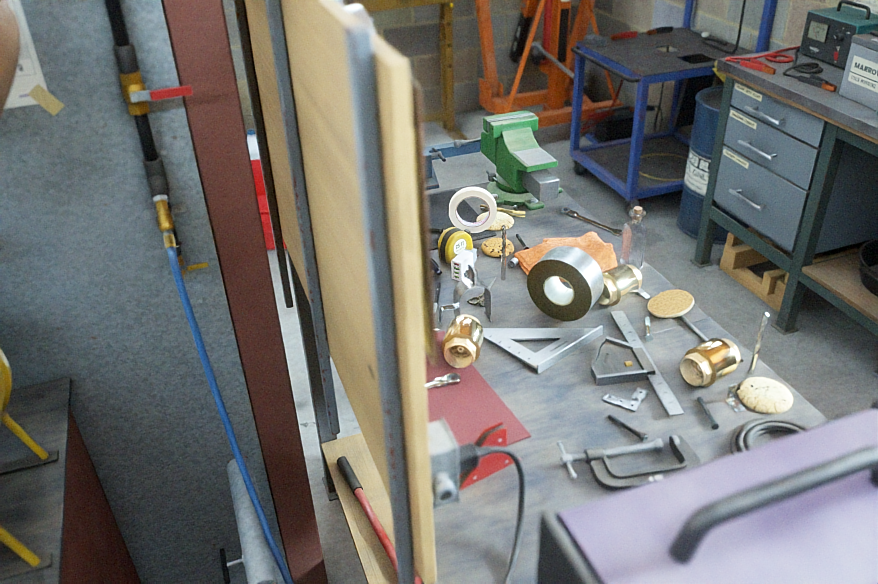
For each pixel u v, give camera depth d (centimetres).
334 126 91.4
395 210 71.9
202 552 177.4
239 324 149.7
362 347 107.2
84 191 125.6
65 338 137.9
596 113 410.9
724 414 127.9
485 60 452.5
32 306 132.6
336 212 103.2
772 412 127.1
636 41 375.4
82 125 120.2
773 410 127.1
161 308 141.5
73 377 142.5
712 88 343.5
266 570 128.9
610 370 136.4
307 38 95.6
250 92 162.6
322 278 131.3
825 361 278.4
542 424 127.4
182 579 179.7
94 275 133.7
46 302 133.1
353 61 66.4
